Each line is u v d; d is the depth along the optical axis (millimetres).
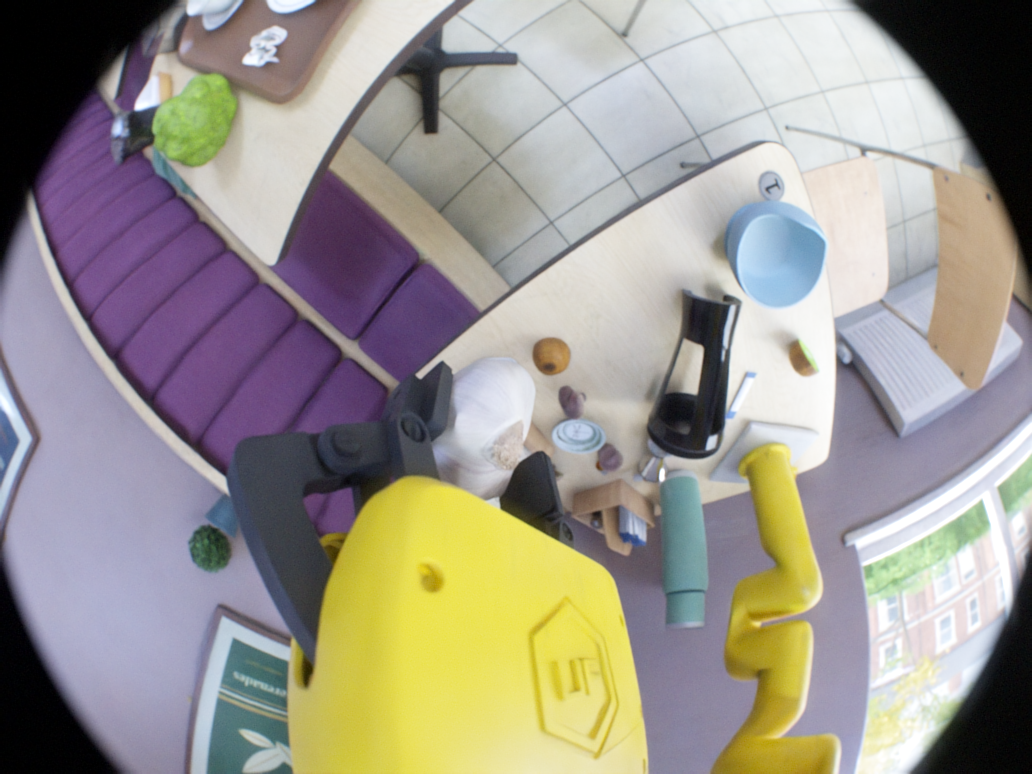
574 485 694
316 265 672
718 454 512
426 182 835
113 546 232
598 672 56
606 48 391
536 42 411
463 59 451
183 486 485
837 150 314
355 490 80
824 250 161
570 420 492
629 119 566
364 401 890
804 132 303
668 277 303
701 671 544
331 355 841
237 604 491
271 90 135
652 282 314
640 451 552
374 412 928
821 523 543
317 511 716
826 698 220
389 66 155
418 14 102
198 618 375
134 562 277
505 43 423
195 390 498
